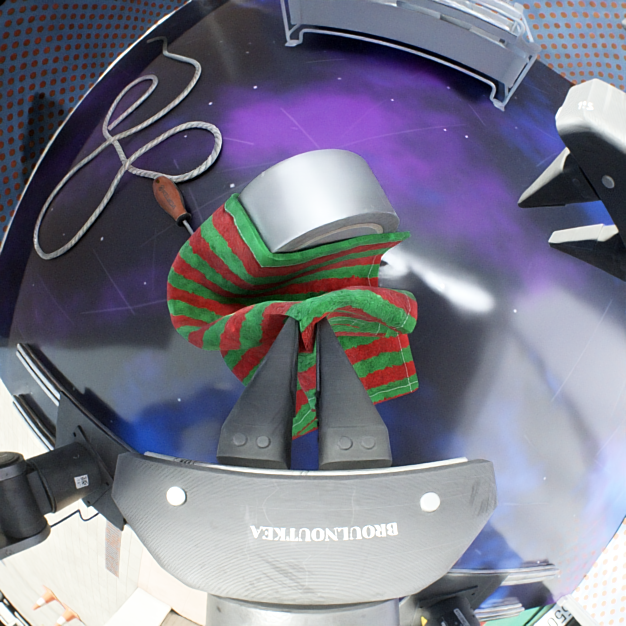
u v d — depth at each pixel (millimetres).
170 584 1052
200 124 275
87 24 193
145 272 267
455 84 275
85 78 293
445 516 56
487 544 217
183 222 256
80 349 264
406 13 198
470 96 272
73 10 135
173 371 255
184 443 248
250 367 233
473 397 239
